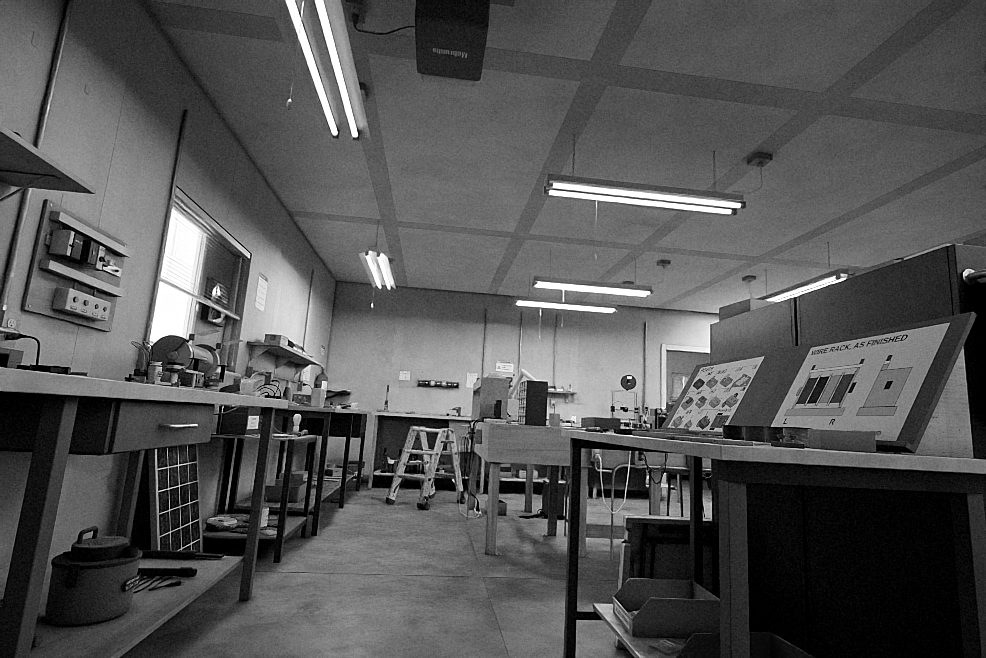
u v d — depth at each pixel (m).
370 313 7.186
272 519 3.550
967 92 2.639
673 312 7.729
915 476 1.030
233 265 3.885
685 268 5.752
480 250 5.550
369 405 6.988
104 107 2.166
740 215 4.279
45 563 1.097
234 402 1.946
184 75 2.780
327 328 6.884
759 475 0.991
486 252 5.604
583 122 3.095
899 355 1.202
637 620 1.718
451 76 2.307
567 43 2.463
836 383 1.341
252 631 2.108
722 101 2.825
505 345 7.343
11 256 1.743
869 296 1.476
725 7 2.201
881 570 1.369
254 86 2.935
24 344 1.843
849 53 2.421
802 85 2.659
